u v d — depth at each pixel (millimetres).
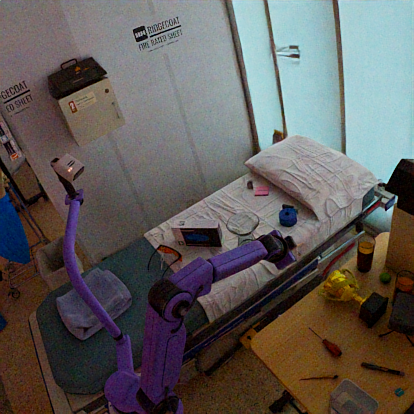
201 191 3100
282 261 875
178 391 1851
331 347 1040
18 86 1938
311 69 2101
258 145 3146
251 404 1705
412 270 1133
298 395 970
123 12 2078
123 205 2733
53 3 1826
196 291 657
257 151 3217
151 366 662
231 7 2397
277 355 1092
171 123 2646
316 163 1886
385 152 1936
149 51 2297
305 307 1209
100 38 2081
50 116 2133
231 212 1928
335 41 1815
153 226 2982
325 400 936
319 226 1707
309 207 1737
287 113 2554
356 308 1150
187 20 2334
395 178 1008
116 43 2152
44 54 1940
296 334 1135
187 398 1807
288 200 1895
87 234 2665
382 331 1056
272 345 1125
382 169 2025
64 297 1635
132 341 1421
